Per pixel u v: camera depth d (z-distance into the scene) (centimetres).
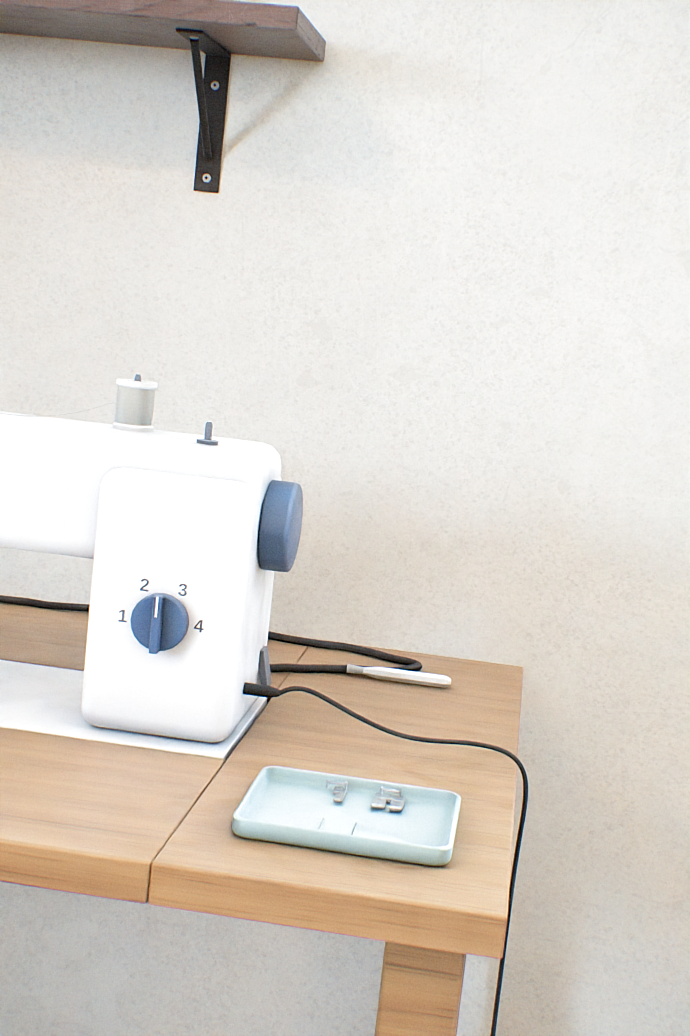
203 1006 154.6
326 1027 153.2
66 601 151.2
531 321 142.1
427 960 85.0
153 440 107.5
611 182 139.7
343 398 145.2
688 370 140.8
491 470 144.3
